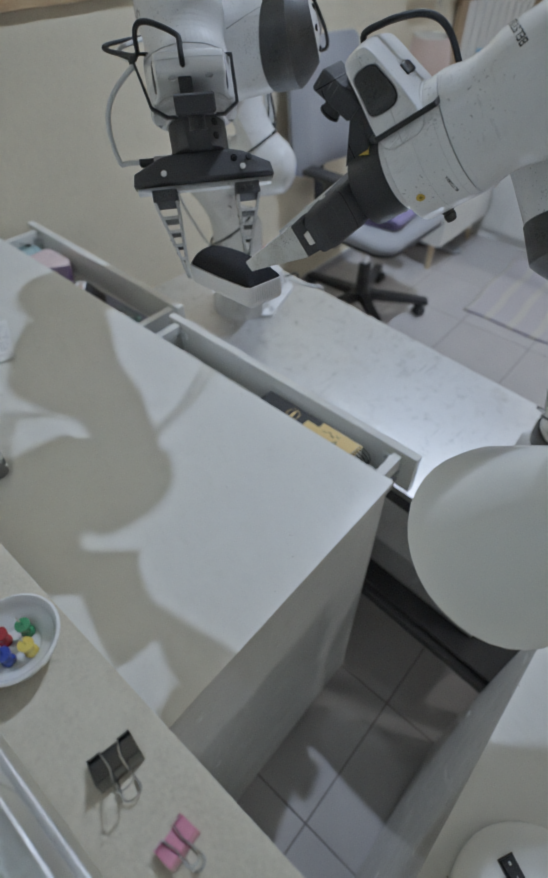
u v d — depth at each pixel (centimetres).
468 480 30.6
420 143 35.9
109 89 137.7
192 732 63.0
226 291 53.1
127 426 85.1
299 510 74.5
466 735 77.1
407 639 138.3
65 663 31.6
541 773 53.3
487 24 259.1
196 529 72.2
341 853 108.3
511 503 27.2
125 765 27.0
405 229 193.6
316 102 186.9
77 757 28.4
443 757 87.1
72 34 124.7
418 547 32.4
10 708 29.9
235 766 93.4
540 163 39.1
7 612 32.6
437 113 34.7
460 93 33.9
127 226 162.5
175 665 59.9
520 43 31.2
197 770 28.0
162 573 67.6
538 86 31.1
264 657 71.3
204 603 65.0
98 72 133.5
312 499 75.8
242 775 103.3
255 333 124.1
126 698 30.4
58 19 121.0
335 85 37.8
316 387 111.6
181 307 112.3
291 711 110.1
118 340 100.3
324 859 107.6
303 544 70.8
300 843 109.3
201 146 51.7
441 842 49.4
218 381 92.7
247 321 127.3
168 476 78.3
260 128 99.8
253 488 77.0
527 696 58.2
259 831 26.3
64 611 64.1
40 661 29.9
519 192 42.0
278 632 70.5
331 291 250.1
